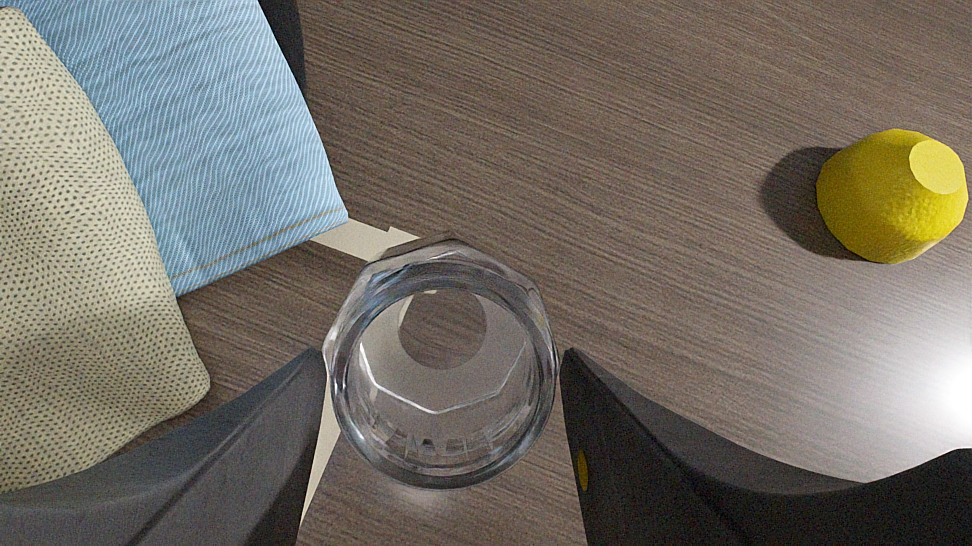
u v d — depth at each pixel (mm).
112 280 206
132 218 215
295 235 229
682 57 307
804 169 297
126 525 65
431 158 273
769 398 261
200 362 225
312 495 228
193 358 222
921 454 263
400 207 265
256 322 243
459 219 267
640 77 300
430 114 280
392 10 293
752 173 292
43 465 217
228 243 231
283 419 116
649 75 301
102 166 210
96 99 220
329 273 253
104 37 218
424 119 279
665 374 258
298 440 128
